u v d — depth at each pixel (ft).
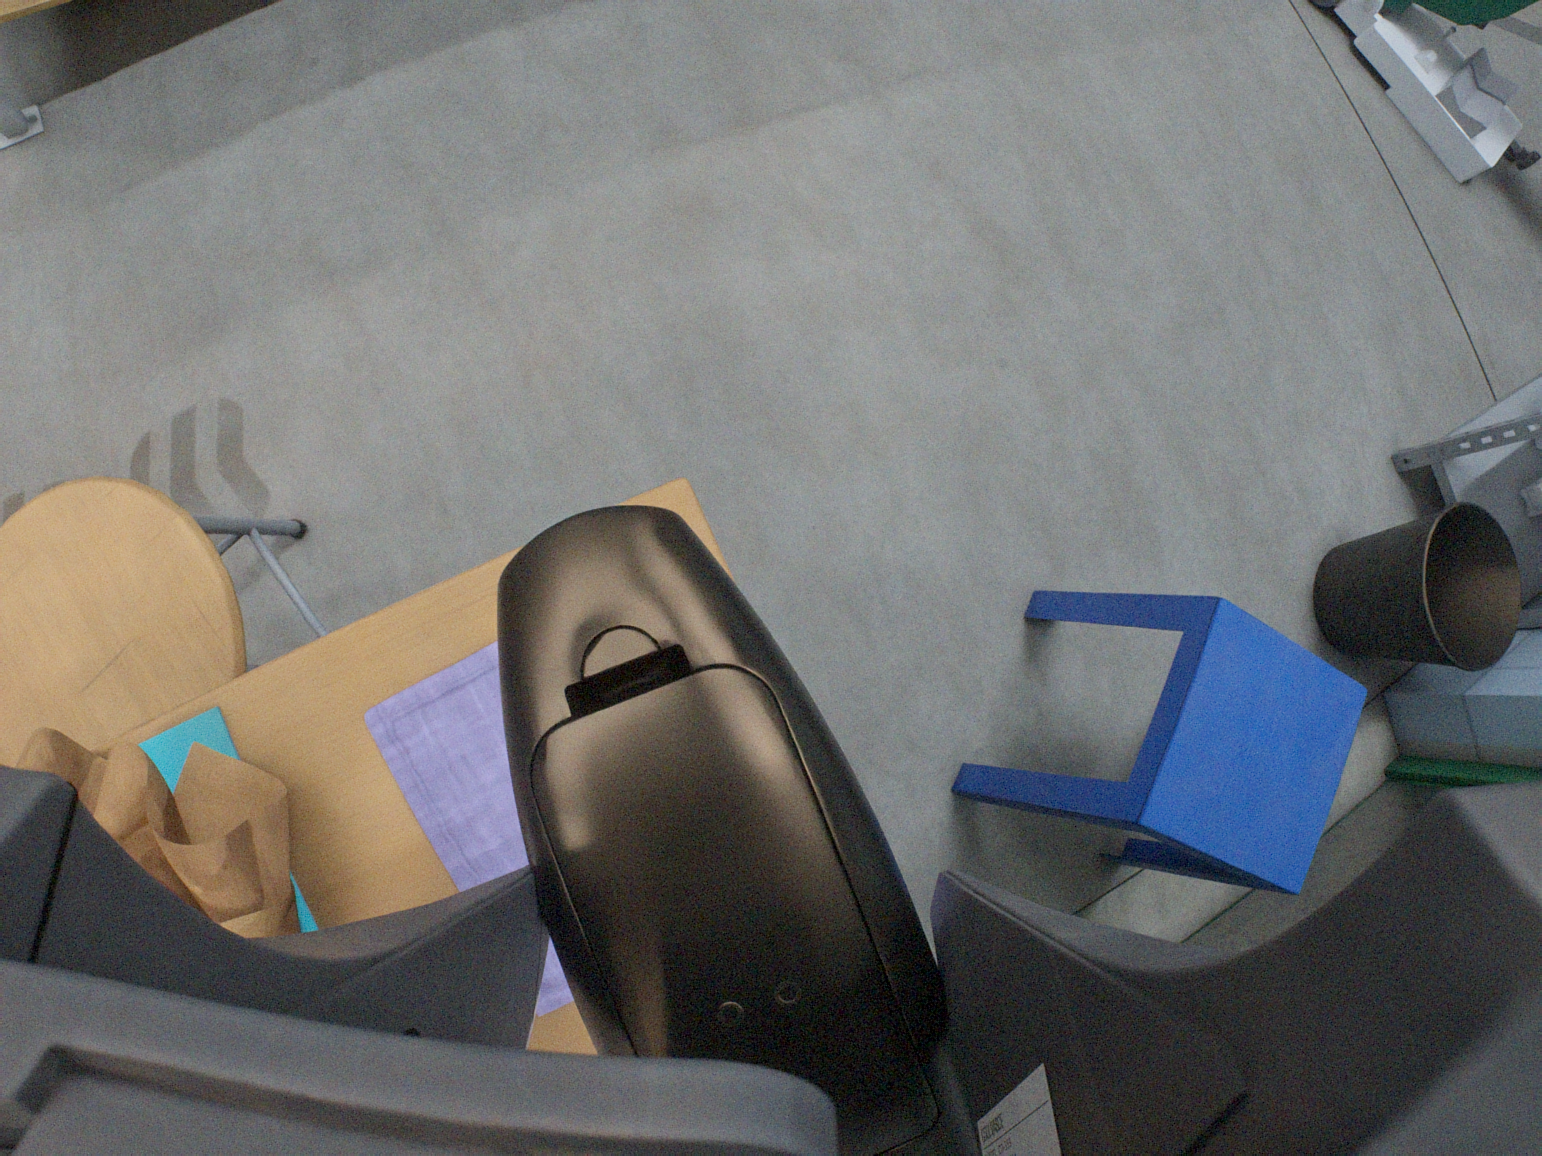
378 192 4.249
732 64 4.621
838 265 4.583
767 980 0.408
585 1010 0.426
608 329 4.363
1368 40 5.313
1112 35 5.081
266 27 4.230
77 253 3.949
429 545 4.130
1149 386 4.809
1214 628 3.094
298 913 1.241
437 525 4.145
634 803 0.424
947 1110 0.410
